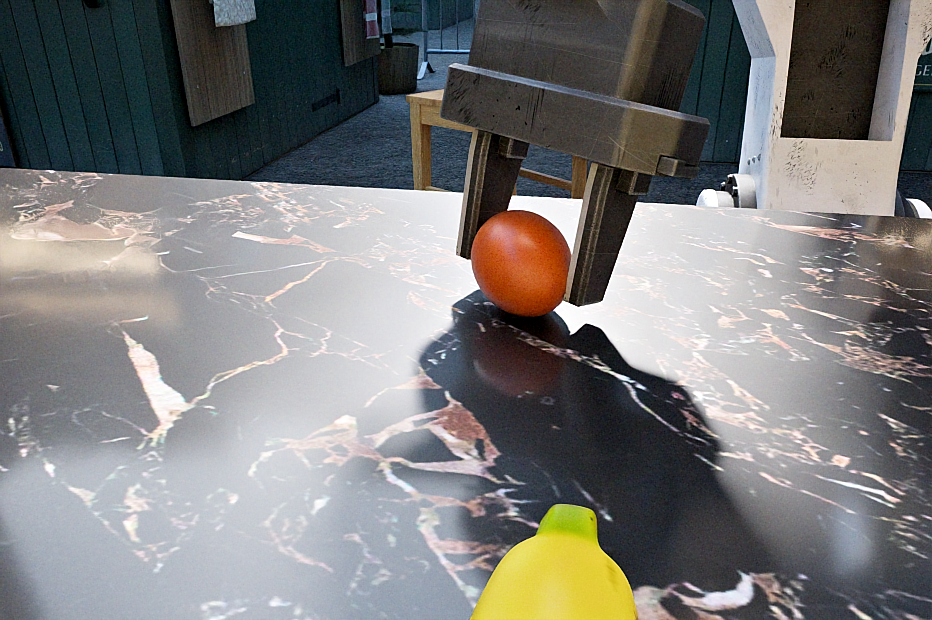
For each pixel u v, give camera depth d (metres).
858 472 0.230
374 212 0.467
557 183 2.429
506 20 0.299
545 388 0.276
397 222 0.449
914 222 0.442
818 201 0.590
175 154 2.649
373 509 0.216
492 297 0.319
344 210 0.471
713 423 0.255
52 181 0.537
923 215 0.604
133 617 0.181
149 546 0.203
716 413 0.260
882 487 0.223
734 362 0.292
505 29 0.300
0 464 0.237
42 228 0.443
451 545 0.203
